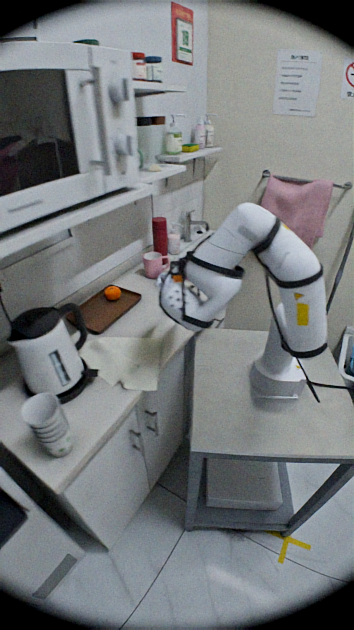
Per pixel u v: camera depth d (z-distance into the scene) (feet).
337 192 4.349
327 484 2.578
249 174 4.978
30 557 2.399
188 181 4.982
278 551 3.525
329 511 3.892
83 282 3.606
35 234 1.446
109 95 1.547
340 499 4.016
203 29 3.862
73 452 2.037
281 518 3.486
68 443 1.960
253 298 6.332
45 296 3.163
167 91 2.941
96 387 2.523
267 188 4.681
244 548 3.594
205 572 3.376
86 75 1.370
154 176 3.118
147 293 3.751
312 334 1.775
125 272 4.227
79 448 2.063
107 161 1.544
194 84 4.197
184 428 4.577
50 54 1.159
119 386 2.528
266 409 2.485
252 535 3.725
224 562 3.465
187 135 4.518
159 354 2.824
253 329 6.791
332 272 5.079
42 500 4.142
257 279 6.026
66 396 2.357
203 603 3.062
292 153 4.410
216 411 2.485
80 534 3.770
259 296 6.220
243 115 4.484
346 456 2.100
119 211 3.757
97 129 1.582
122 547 3.645
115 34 2.676
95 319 3.300
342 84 3.485
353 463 2.179
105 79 1.479
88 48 1.322
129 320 3.292
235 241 1.727
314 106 3.860
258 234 1.704
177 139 3.852
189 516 3.329
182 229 5.350
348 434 2.241
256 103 4.275
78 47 1.259
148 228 4.441
